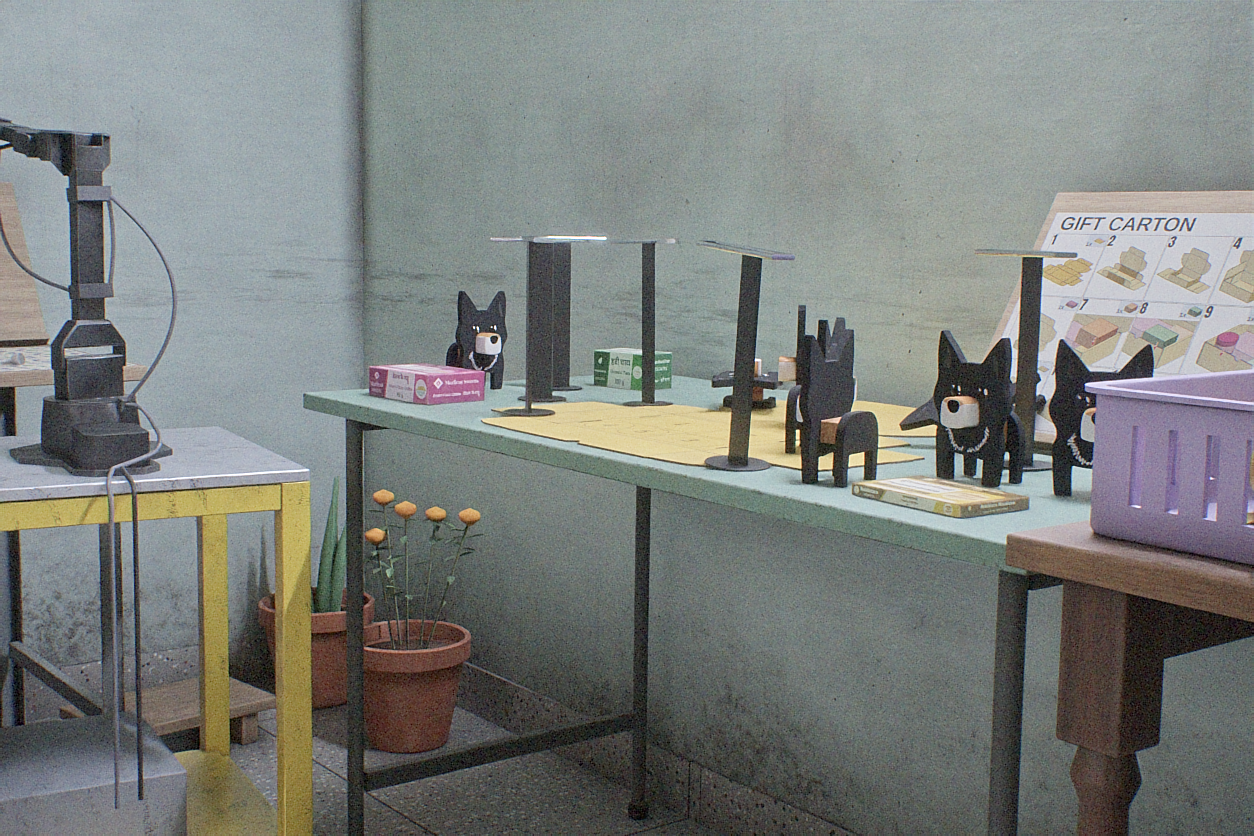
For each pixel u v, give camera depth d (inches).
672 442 71.36
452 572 118.73
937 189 85.86
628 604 110.65
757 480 61.97
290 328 134.80
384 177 134.30
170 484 80.30
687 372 103.85
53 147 84.17
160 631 130.83
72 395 85.49
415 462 133.36
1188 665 75.54
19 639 120.91
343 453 139.21
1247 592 38.38
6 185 117.66
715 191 100.44
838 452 60.31
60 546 125.03
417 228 130.45
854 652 93.24
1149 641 43.35
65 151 84.70
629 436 73.21
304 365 135.98
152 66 125.19
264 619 127.72
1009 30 81.40
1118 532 43.16
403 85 130.75
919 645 89.14
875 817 92.78
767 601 99.09
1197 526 41.24
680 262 103.67
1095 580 41.83
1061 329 73.08
